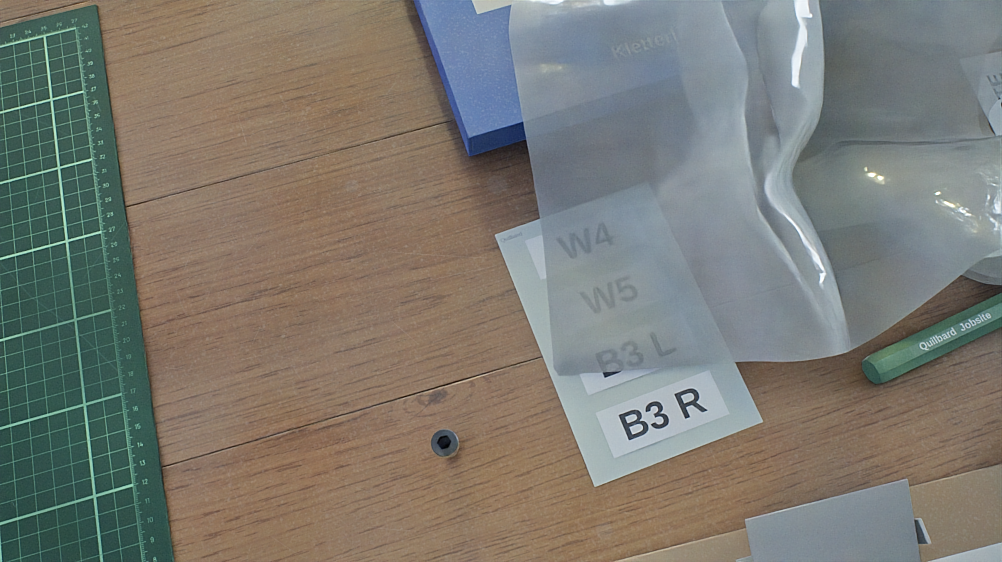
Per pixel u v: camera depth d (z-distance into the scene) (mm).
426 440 389
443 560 370
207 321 412
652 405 391
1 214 433
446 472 383
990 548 363
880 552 354
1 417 395
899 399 390
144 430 391
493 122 412
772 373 396
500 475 382
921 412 388
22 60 467
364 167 441
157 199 437
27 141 449
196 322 412
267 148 446
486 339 405
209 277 420
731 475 380
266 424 393
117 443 389
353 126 450
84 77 462
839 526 351
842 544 352
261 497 381
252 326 411
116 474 384
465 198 433
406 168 440
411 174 439
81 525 376
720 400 391
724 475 380
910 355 382
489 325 408
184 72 465
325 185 437
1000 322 388
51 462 387
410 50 466
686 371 397
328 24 474
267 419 394
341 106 454
